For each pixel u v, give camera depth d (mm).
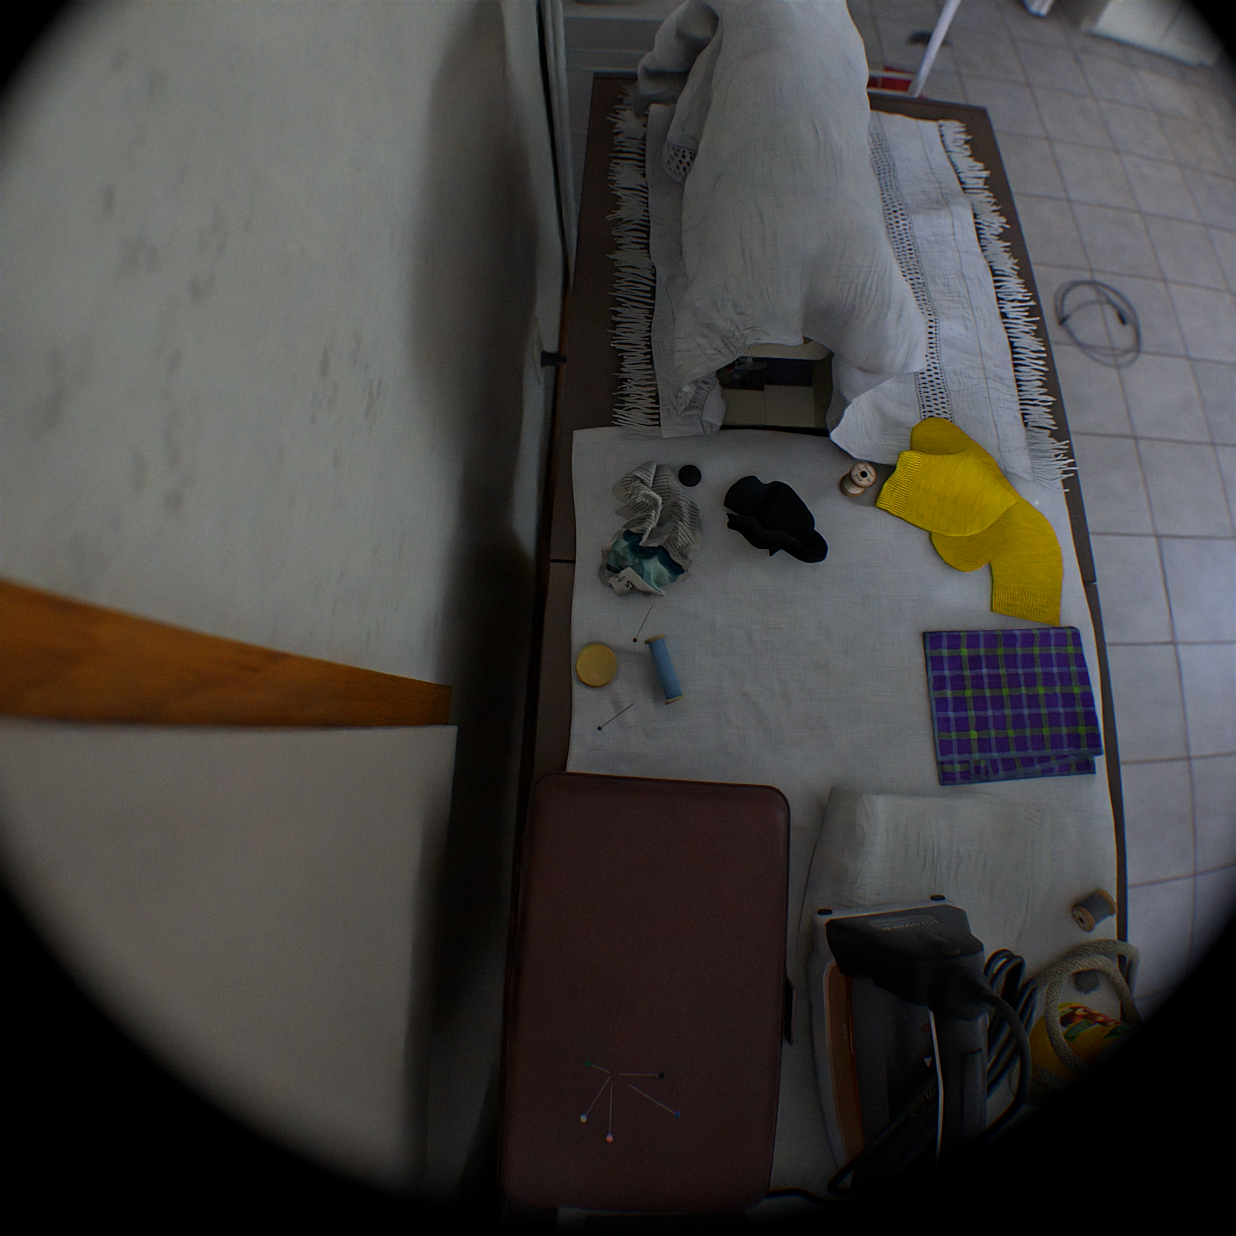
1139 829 1186
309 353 327
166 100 201
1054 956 483
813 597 587
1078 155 1807
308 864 266
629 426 635
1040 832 515
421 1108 419
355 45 343
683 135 631
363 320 393
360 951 322
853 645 573
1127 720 1262
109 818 150
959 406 648
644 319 678
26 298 154
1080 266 1658
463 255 615
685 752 540
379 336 420
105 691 171
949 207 729
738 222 435
